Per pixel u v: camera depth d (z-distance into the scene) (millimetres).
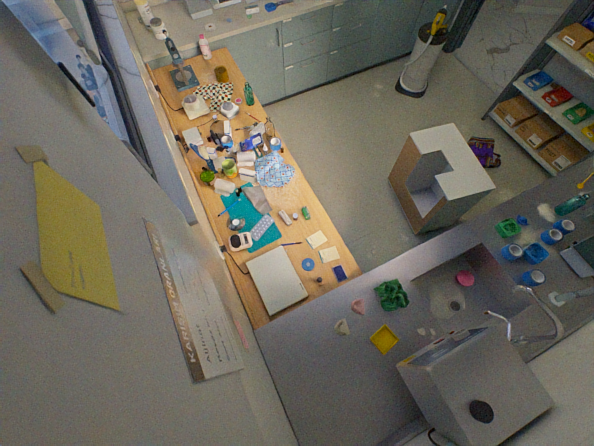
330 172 2744
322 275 1515
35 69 367
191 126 1945
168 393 330
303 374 1233
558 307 1346
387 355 1263
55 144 332
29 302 200
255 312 1437
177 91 2083
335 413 1174
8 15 361
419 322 1320
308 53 2711
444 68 3343
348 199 2621
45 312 210
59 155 330
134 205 504
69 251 267
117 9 1909
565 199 1586
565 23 2341
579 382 859
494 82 3244
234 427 497
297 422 1162
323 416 1170
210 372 492
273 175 1759
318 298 1367
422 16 2966
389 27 2891
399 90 3174
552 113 2408
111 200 416
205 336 556
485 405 762
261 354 1252
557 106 2441
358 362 1252
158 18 2101
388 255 2397
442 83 3240
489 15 3761
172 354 386
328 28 2587
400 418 1166
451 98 3143
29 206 244
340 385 1216
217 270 1097
